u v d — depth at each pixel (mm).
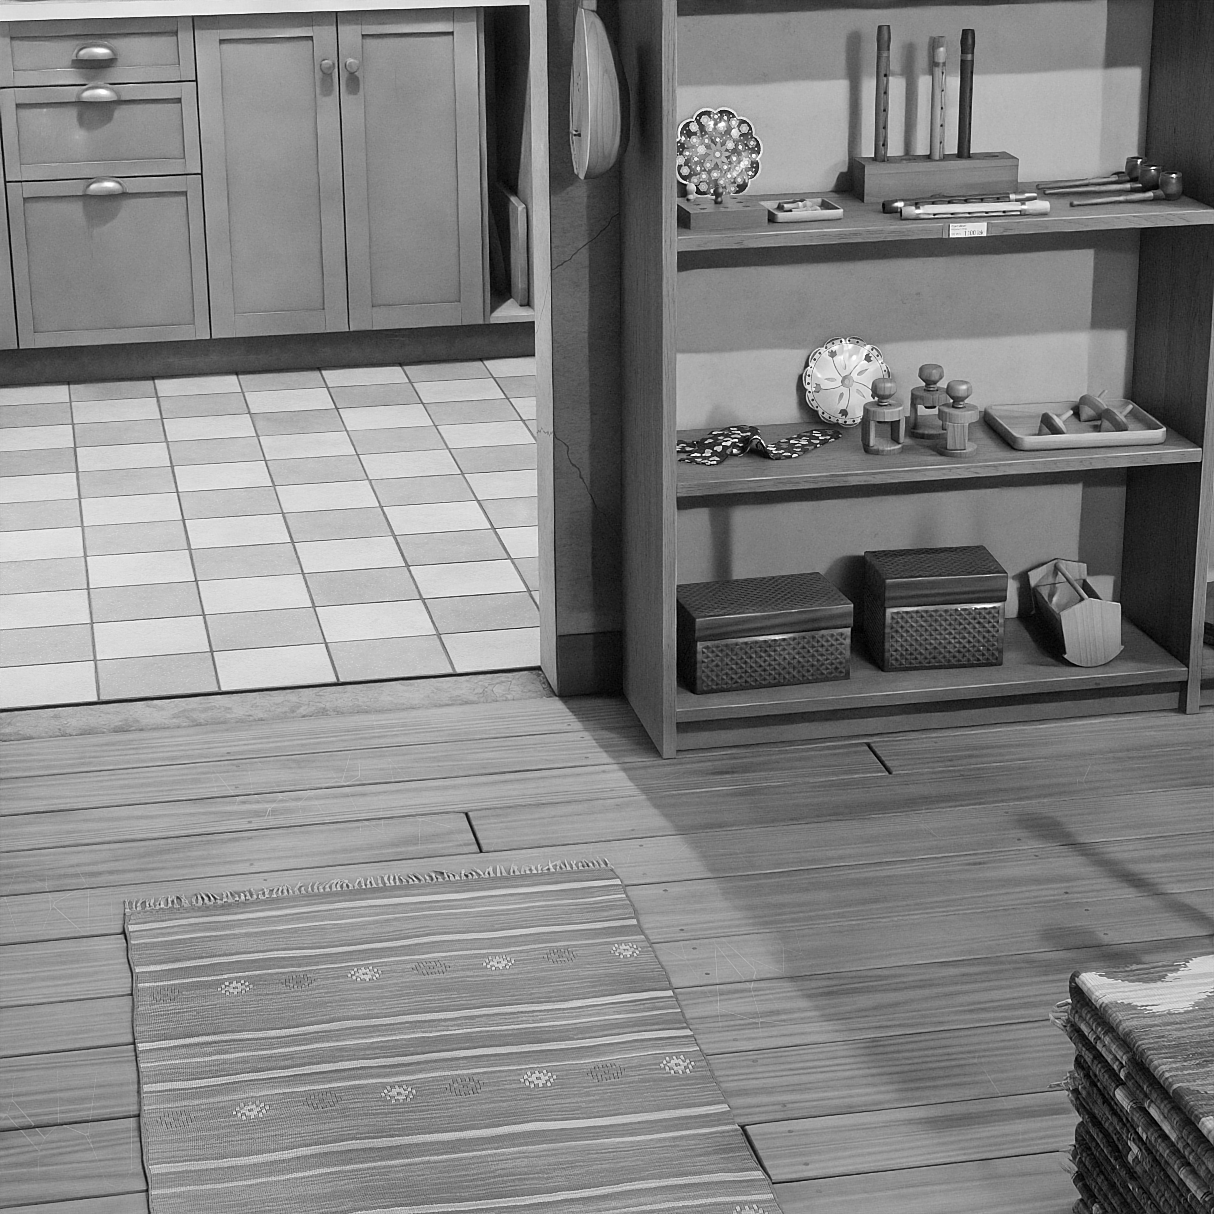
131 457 6049
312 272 6650
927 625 4496
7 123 6390
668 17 4009
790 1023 3535
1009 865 3990
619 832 4111
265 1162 3213
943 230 4196
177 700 4653
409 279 6703
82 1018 3565
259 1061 3443
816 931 3788
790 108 4399
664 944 3753
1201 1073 2303
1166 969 2484
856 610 4699
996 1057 3448
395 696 4659
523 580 5234
